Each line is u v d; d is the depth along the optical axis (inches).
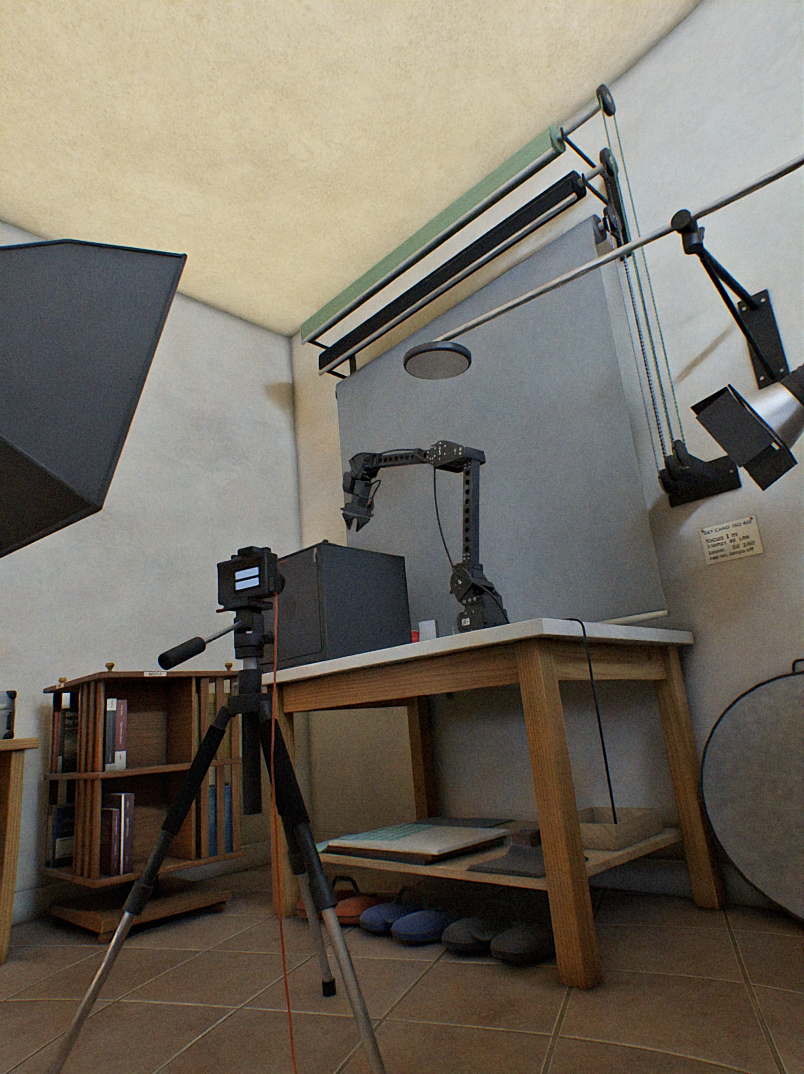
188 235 113.20
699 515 76.14
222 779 84.18
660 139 85.79
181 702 85.95
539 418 86.93
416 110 93.65
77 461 36.32
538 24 84.03
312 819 118.56
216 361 129.36
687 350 79.63
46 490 36.55
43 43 82.78
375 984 54.26
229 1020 49.88
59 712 87.88
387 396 109.70
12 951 74.20
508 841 72.46
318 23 81.58
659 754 76.02
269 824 112.67
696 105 82.95
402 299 104.54
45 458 35.61
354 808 111.30
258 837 110.74
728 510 73.91
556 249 88.46
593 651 63.92
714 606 73.70
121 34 81.75
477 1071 40.00
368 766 110.13
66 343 38.74
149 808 83.78
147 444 114.79
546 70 89.61
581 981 50.12
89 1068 46.02
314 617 78.69
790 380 58.03
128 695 85.47
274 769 43.66
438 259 113.31
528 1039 43.22
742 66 79.79
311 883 39.52
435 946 62.37
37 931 80.63
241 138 95.80
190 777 44.96
